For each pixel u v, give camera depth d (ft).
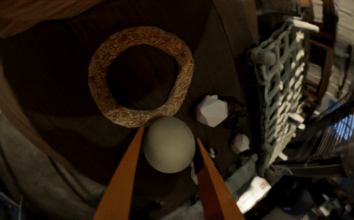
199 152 0.328
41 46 0.219
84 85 0.367
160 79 0.493
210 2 0.412
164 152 0.273
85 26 0.280
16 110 0.223
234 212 0.177
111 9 0.293
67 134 0.399
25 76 0.217
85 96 0.384
